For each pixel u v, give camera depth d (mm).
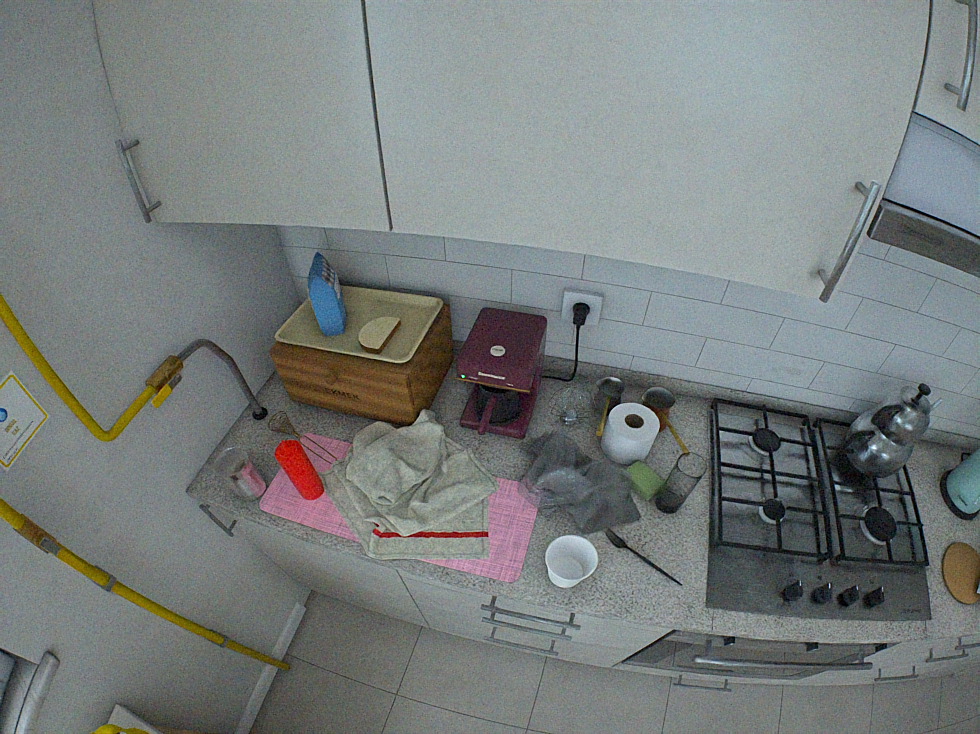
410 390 971
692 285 914
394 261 1077
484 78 445
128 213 663
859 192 407
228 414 1062
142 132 581
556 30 387
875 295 782
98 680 650
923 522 820
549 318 1085
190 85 508
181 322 859
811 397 1028
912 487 865
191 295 870
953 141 328
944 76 263
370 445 977
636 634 927
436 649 1477
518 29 395
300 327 1046
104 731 524
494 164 522
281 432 1065
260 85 497
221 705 1086
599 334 1080
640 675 1383
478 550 857
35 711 432
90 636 653
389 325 1018
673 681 1355
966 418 894
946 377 841
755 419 1070
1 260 445
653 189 492
